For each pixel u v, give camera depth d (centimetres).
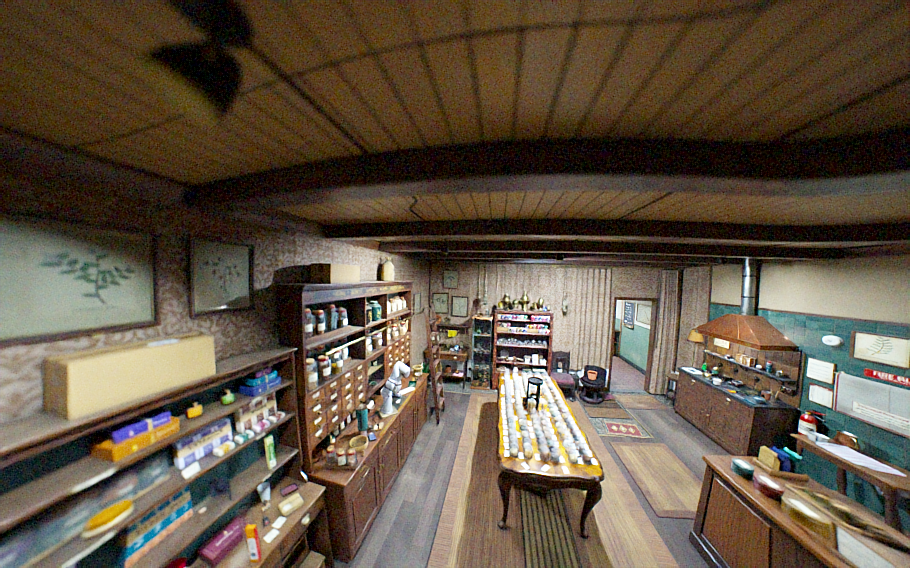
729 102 43.8
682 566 150.4
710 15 28.9
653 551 161.6
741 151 56.1
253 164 82.9
